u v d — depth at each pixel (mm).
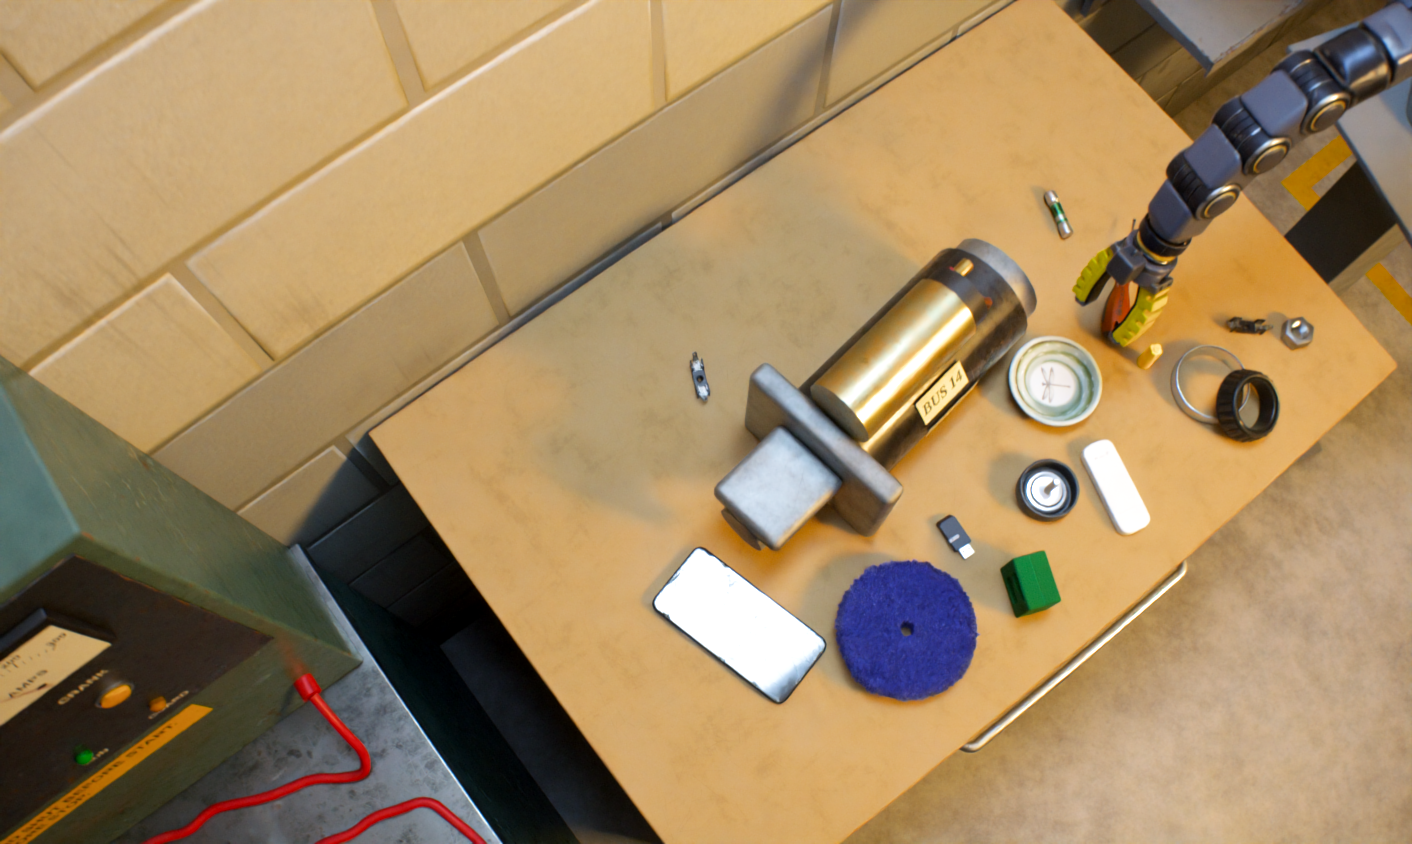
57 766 929
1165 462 1184
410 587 1738
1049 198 1257
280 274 881
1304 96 856
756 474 1067
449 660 2047
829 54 1174
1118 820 2031
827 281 1244
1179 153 936
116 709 914
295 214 833
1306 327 1208
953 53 1324
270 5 652
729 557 1162
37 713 819
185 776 1195
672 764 1106
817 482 1064
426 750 1248
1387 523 2176
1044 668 1127
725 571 1150
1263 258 1248
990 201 1269
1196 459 1184
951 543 1154
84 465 756
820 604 1148
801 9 1057
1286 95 865
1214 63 1321
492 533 1172
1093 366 1190
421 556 1654
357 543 1451
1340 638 2114
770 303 1238
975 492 1178
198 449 1014
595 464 1191
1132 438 1191
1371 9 2522
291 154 775
